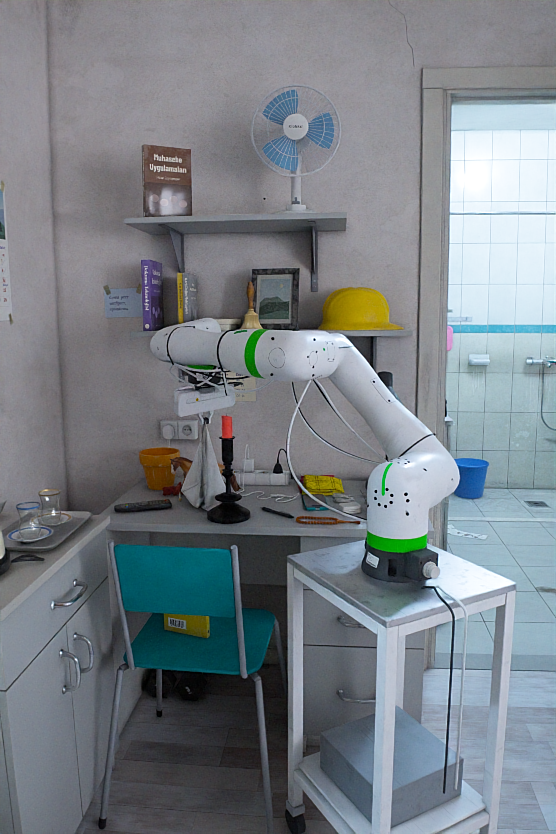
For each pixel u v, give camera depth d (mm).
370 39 2139
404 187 2201
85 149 2289
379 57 2145
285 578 2378
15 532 1593
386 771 1261
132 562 1532
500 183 4677
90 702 1671
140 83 2235
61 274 2366
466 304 4832
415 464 1416
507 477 4996
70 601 1461
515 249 4737
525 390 4882
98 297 2365
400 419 1571
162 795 1791
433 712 2172
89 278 2358
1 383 1990
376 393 1609
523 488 4994
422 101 2145
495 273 4777
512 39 2094
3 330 1998
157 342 1790
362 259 2252
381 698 1240
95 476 2471
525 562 3502
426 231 2205
